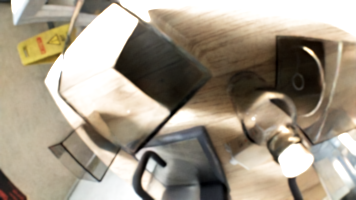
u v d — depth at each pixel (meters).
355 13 0.052
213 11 0.096
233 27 0.101
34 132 0.569
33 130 0.564
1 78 0.301
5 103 0.339
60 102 0.166
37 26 0.606
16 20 0.086
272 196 0.271
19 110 0.464
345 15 0.062
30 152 0.484
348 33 0.071
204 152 0.150
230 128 0.156
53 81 0.145
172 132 0.153
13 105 0.413
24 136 0.469
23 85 0.519
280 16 0.088
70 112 0.174
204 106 0.144
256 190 0.245
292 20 0.087
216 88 0.132
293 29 0.092
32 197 0.340
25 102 0.530
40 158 0.555
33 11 0.112
